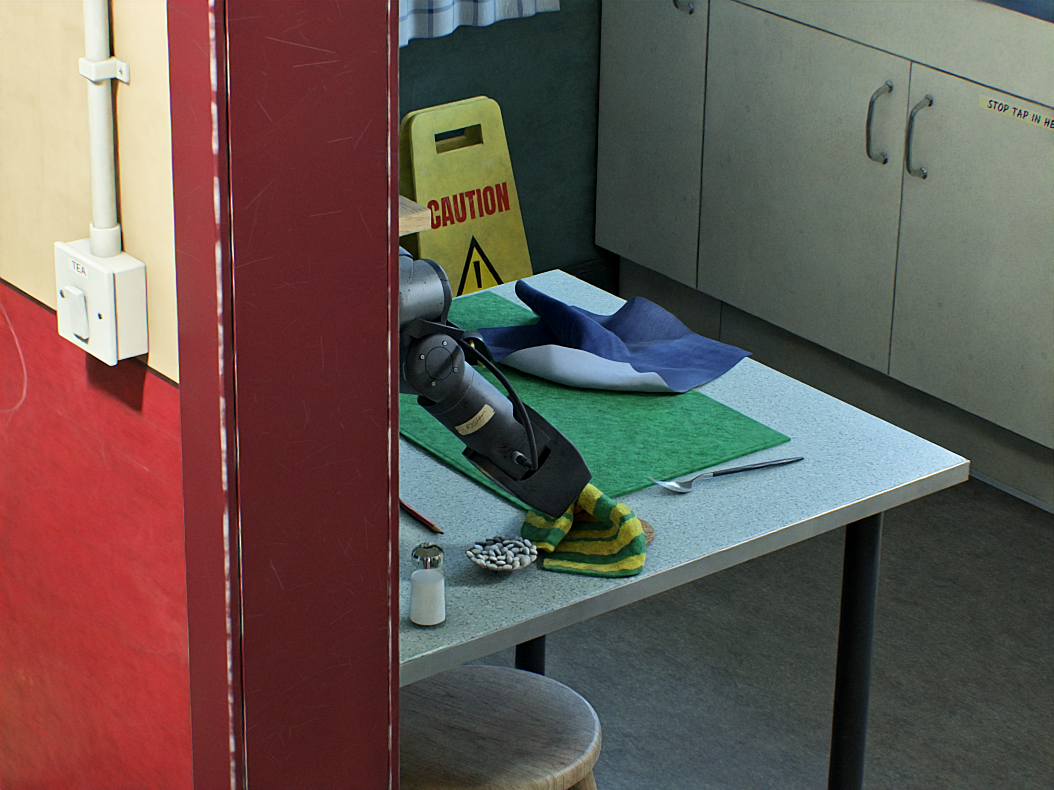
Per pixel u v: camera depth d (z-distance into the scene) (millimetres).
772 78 5129
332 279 2383
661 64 5357
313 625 2496
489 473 3059
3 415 2708
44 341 2605
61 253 2452
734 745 4219
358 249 2389
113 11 2365
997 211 4777
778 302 5262
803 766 4168
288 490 2428
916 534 4856
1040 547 4819
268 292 2346
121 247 2451
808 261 5171
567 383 3534
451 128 5073
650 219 5493
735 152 5255
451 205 5091
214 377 2353
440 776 3274
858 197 5030
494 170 5139
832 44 4988
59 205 2520
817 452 3393
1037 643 4515
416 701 3430
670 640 4506
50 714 2787
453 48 5272
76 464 2615
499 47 5339
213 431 2376
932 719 4296
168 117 2337
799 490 3298
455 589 3064
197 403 2385
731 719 4287
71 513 2646
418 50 5223
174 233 2347
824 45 5004
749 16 5136
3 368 2684
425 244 5065
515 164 5458
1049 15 4551
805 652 4478
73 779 2782
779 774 4147
